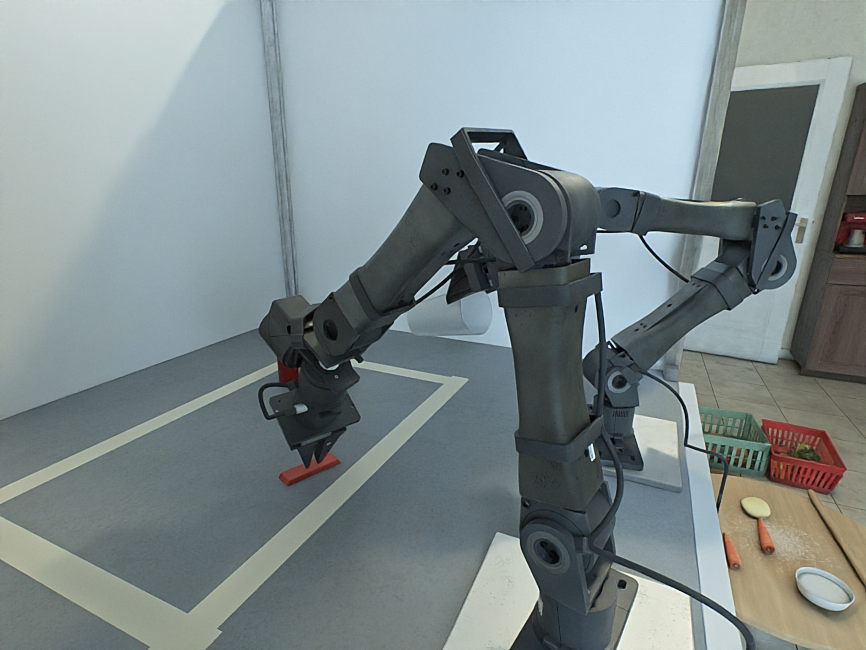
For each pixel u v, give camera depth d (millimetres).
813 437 2486
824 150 3038
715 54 883
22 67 801
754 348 3527
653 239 1013
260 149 1300
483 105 1088
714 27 873
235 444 765
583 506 365
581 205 327
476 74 1076
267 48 1260
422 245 392
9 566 521
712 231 649
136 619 458
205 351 1186
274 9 1240
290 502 627
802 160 3118
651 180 984
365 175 1269
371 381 1011
